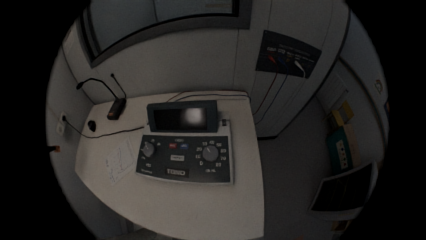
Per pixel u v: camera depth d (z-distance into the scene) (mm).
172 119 310
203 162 275
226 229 197
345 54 566
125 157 312
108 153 309
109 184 231
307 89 481
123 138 358
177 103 306
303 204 647
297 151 1019
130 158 312
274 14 204
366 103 360
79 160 230
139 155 276
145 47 294
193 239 170
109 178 246
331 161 830
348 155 535
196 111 305
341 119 892
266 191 818
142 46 287
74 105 280
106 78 357
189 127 317
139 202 224
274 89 505
